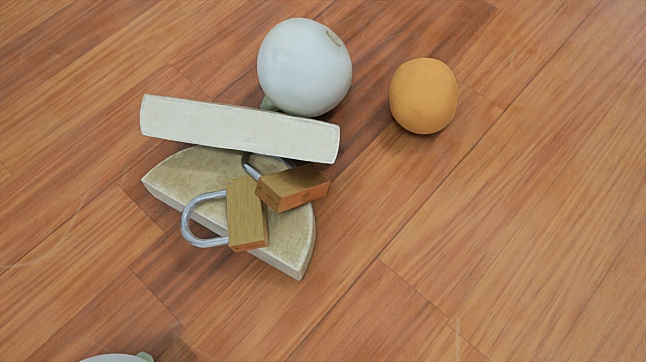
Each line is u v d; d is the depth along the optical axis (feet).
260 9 1.402
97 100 1.258
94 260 1.056
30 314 1.003
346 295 1.012
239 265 1.046
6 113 1.243
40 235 1.085
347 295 1.012
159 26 1.377
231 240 0.924
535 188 1.121
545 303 0.998
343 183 1.134
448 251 1.053
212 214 1.001
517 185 1.125
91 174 1.156
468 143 1.180
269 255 0.968
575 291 1.009
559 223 1.080
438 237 1.069
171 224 1.093
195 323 0.990
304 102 1.060
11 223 1.099
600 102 1.231
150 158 1.174
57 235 1.084
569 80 1.265
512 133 1.192
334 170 1.151
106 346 0.971
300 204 0.975
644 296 1.001
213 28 1.370
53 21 1.392
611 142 1.176
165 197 1.052
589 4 1.392
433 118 1.057
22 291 1.026
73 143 1.197
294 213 1.009
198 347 0.968
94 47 1.343
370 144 1.183
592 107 1.224
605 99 1.235
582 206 1.098
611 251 1.048
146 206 1.114
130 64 1.313
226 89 1.268
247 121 0.966
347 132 1.200
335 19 1.379
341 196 1.119
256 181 0.961
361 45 1.332
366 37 1.345
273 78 1.042
